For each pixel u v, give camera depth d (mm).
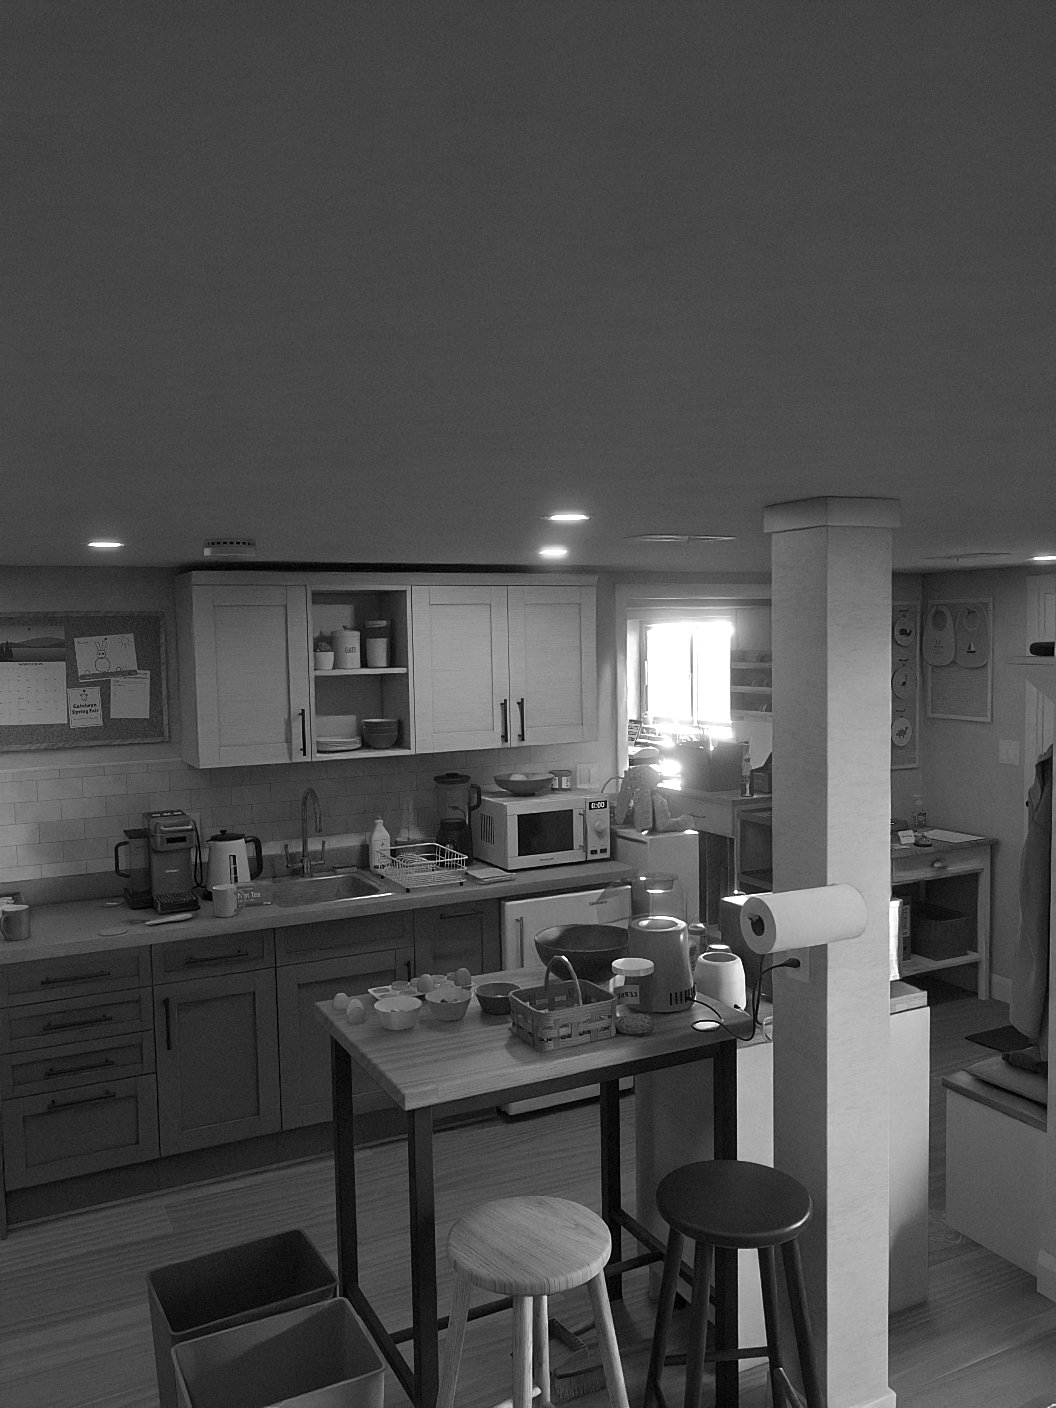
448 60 529
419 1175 2237
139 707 4098
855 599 2359
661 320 980
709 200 708
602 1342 2112
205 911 3832
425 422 1428
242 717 3966
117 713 4065
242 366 1116
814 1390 2171
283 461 1721
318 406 1316
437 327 988
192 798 4213
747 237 776
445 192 687
